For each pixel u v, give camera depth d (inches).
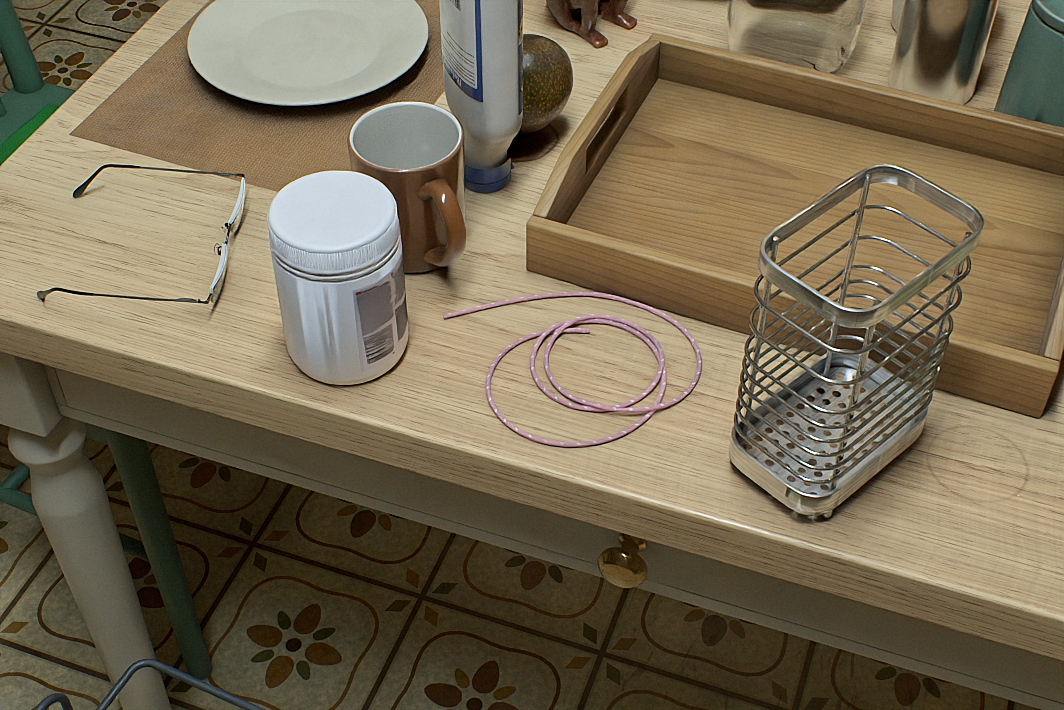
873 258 39.66
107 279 39.56
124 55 47.28
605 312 38.64
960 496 34.17
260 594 67.62
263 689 64.01
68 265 39.97
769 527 33.52
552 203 38.96
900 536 33.33
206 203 41.88
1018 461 34.95
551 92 41.71
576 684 64.20
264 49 46.91
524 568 68.69
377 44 47.12
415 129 39.60
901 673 64.61
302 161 43.13
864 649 37.65
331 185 34.99
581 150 40.04
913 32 43.81
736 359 37.39
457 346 37.73
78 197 42.07
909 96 42.68
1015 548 33.09
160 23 48.63
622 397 36.44
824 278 39.08
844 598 36.36
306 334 35.45
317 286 34.07
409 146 40.01
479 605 67.19
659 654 65.31
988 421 35.87
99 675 64.52
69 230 41.03
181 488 72.15
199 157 43.35
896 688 64.07
